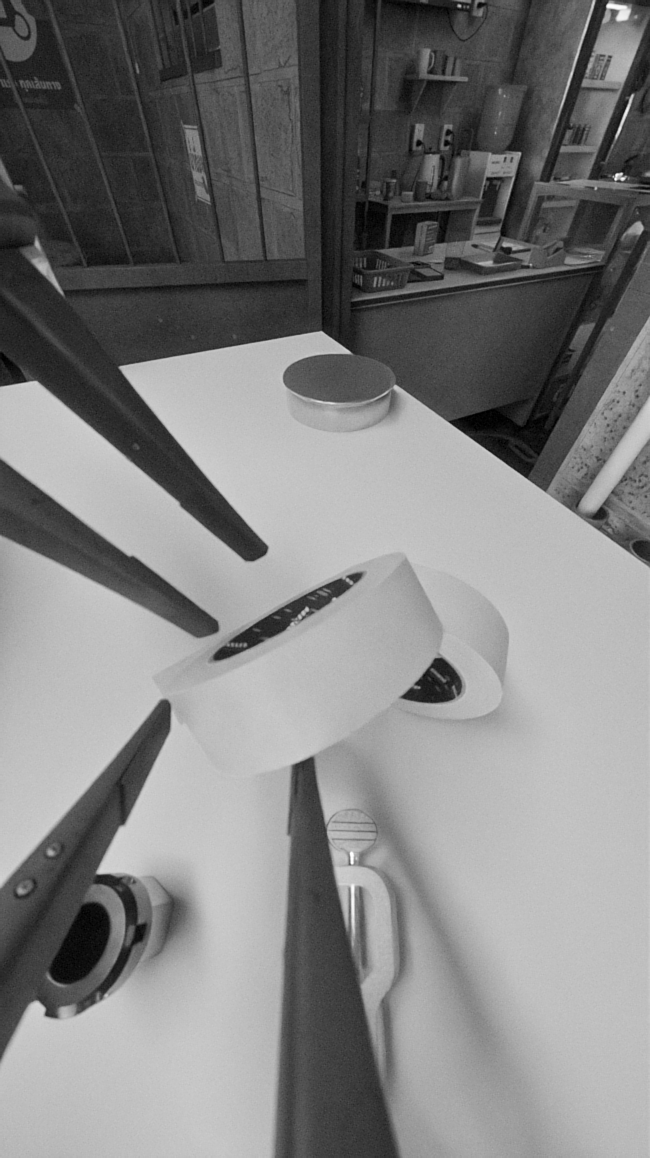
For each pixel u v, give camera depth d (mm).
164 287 915
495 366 1623
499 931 189
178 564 341
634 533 512
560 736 250
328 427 487
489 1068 162
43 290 117
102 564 111
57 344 116
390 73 2362
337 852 209
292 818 109
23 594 318
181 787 228
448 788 230
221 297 957
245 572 337
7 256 112
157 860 205
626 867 207
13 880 76
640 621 310
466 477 432
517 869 205
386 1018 170
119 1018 169
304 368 517
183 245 2196
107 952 142
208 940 186
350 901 183
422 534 371
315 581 331
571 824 219
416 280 1249
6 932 68
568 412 534
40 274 118
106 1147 148
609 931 190
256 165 791
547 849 211
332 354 549
